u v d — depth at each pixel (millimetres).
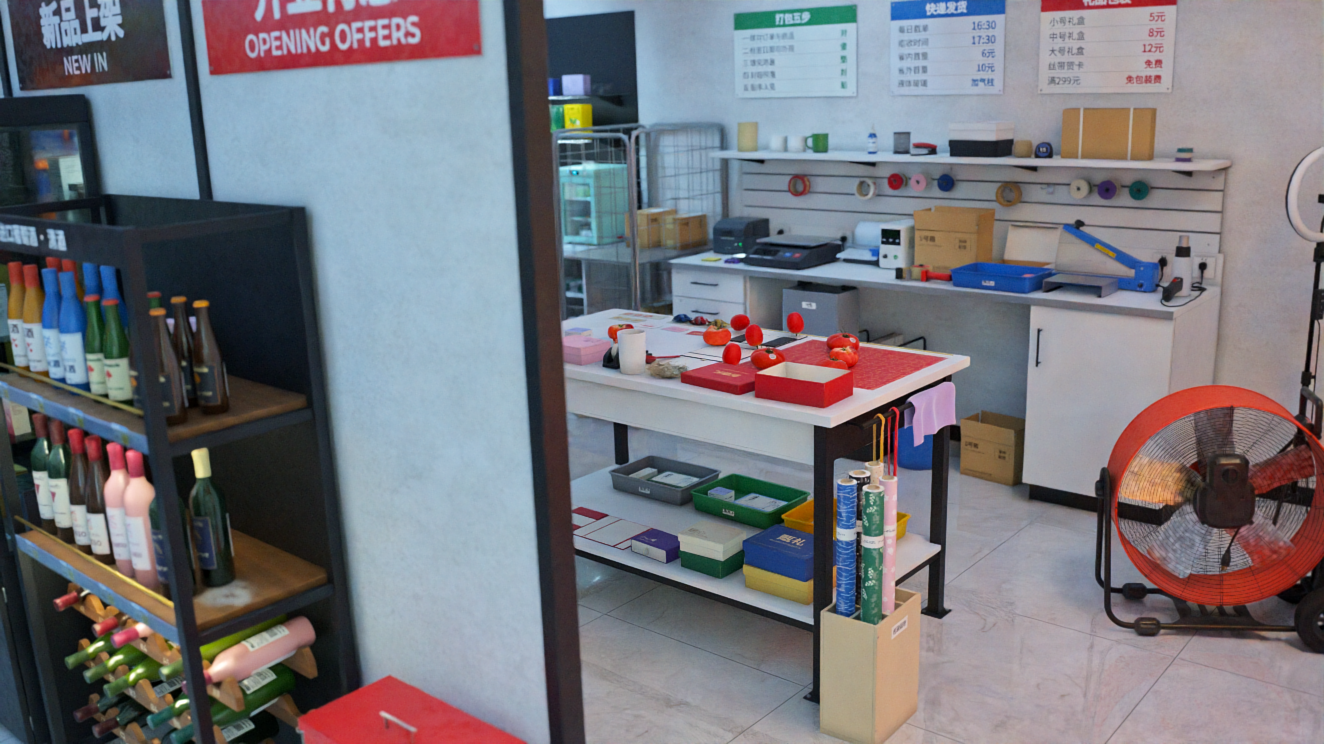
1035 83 4908
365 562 2488
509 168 1925
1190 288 4372
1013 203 5000
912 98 5299
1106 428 4407
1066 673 3366
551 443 2012
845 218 5646
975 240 4892
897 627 3019
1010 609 3786
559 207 5874
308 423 2467
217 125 2507
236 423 2305
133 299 2078
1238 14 4329
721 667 3486
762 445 3236
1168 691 3241
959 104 5155
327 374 2426
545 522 2042
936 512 3684
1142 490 3583
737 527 3912
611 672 3479
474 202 2002
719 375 3333
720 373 3355
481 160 1967
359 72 2136
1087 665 3406
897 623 3015
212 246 2578
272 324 2478
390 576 2435
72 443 2616
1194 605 3754
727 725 3169
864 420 3228
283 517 2628
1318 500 3543
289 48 2258
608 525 3963
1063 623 3673
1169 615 3693
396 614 2452
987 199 5144
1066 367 4461
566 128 6487
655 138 6350
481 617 2251
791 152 5563
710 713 3233
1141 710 3151
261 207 2408
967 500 4766
